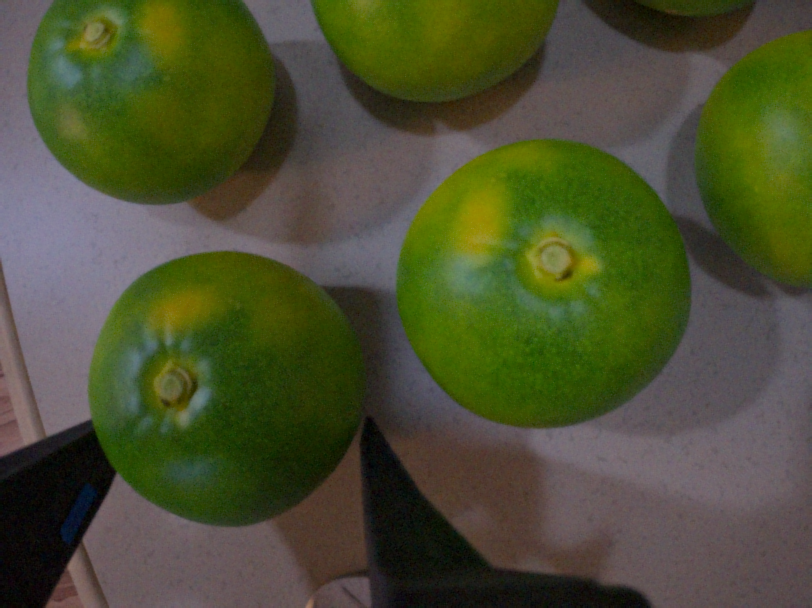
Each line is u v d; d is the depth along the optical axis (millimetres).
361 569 138
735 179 100
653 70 139
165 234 148
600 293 83
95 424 96
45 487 93
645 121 138
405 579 51
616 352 84
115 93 96
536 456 136
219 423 88
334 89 146
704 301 134
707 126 108
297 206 145
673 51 138
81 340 149
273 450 92
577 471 135
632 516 133
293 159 146
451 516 137
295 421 94
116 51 95
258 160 147
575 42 141
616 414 135
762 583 128
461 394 98
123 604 144
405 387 140
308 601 139
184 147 107
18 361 151
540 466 136
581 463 135
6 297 154
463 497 137
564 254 84
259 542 141
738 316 133
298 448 95
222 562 142
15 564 84
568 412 92
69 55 95
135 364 90
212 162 115
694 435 133
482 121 142
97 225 151
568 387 87
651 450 134
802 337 131
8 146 156
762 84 93
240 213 146
